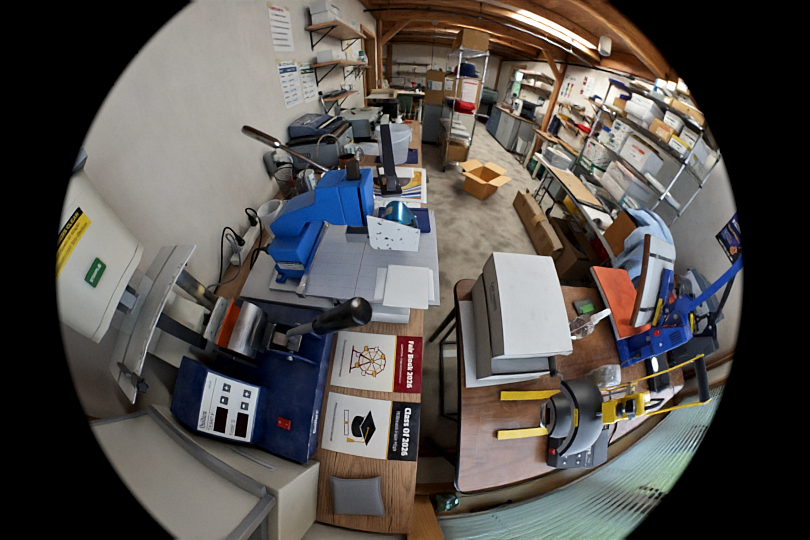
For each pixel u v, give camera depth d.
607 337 0.583
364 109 1.200
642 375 0.445
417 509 0.324
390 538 0.207
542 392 0.485
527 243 1.955
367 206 0.346
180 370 0.223
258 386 0.304
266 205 0.532
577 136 1.998
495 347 0.468
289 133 0.836
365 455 0.325
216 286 0.546
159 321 0.200
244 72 0.380
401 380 0.425
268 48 0.410
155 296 0.182
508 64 3.320
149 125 0.154
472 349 0.594
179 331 0.248
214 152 0.425
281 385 0.340
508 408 0.486
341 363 0.443
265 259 0.545
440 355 1.321
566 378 0.516
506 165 3.125
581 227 1.672
